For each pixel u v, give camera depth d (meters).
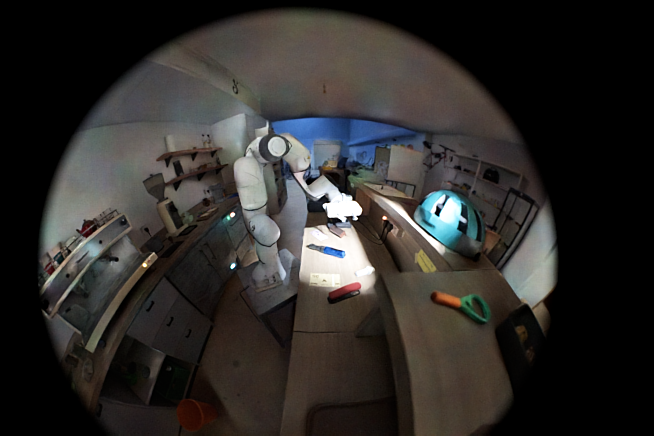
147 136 0.576
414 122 1.651
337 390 0.300
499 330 0.070
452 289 0.167
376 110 1.659
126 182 0.570
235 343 1.172
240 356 1.075
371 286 0.575
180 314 0.843
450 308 0.144
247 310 1.459
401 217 0.411
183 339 0.823
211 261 1.267
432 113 0.941
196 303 1.032
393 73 0.452
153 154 0.741
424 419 0.054
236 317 1.395
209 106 0.811
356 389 0.292
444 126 1.156
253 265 0.905
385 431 0.170
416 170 2.572
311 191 0.690
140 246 0.847
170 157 0.894
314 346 0.415
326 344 0.416
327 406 0.258
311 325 0.474
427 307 0.157
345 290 0.511
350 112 2.053
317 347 0.411
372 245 0.797
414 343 0.125
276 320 1.356
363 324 0.354
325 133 9.573
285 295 0.710
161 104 0.389
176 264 0.837
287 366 1.007
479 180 1.143
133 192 0.673
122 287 0.416
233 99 0.833
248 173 0.401
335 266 0.689
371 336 0.413
